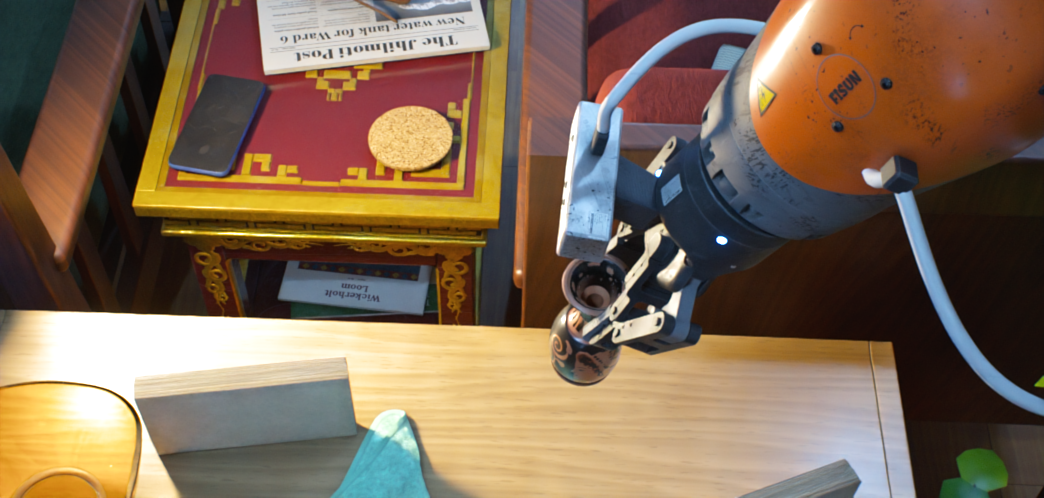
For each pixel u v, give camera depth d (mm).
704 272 741
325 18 1738
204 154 1598
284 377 1144
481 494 1199
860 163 608
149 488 1199
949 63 547
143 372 1269
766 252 726
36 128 1513
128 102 1729
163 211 1579
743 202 674
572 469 1215
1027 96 550
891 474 1217
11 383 1260
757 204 668
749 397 1261
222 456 1218
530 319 1422
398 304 1961
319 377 1145
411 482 1191
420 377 1269
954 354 1502
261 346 1287
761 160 648
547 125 1190
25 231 1328
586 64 1588
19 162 1716
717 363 1283
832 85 588
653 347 785
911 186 585
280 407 1170
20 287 1402
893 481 1213
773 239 709
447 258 1691
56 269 1418
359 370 1273
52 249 1404
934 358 1512
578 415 1247
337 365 1151
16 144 1733
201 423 1176
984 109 553
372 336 1295
